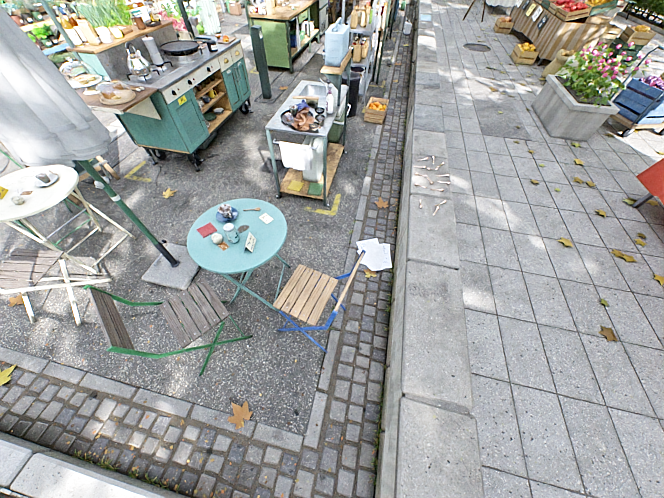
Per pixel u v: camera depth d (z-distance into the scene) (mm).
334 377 1674
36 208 1577
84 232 2391
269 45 4691
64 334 1806
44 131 1036
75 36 2113
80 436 1460
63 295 1991
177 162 3105
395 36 6809
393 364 1501
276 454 1421
